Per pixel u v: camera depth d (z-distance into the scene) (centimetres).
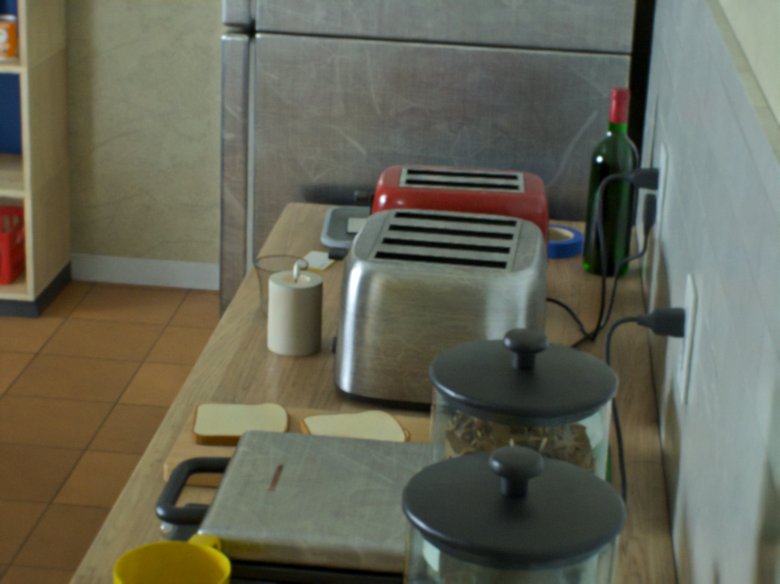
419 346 217.5
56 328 500.9
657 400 226.4
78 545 375.5
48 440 426.8
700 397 171.4
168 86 520.0
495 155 310.0
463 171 260.5
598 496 99.9
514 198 249.1
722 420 151.1
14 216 536.0
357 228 293.4
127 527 187.4
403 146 311.2
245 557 162.3
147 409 447.6
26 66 479.4
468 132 309.1
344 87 308.8
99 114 525.0
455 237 228.4
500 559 93.8
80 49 519.1
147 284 539.9
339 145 312.4
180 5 511.6
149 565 155.8
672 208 224.3
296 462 176.7
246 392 224.8
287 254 280.6
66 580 360.7
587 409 113.8
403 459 178.4
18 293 502.0
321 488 171.1
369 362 219.3
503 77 305.3
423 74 306.6
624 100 268.4
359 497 169.6
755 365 131.9
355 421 205.2
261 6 305.6
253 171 316.9
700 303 178.2
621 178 243.2
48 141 505.3
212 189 529.1
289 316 235.9
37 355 480.3
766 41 151.4
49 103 503.6
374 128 310.7
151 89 520.8
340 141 312.1
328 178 314.6
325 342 243.2
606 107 305.1
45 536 378.8
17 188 493.7
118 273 539.7
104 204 534.3
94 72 520.9
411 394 219.5
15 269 513.2
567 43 302.2
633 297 267.2
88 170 531.2
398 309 216.5
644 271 271.7
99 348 487.3
